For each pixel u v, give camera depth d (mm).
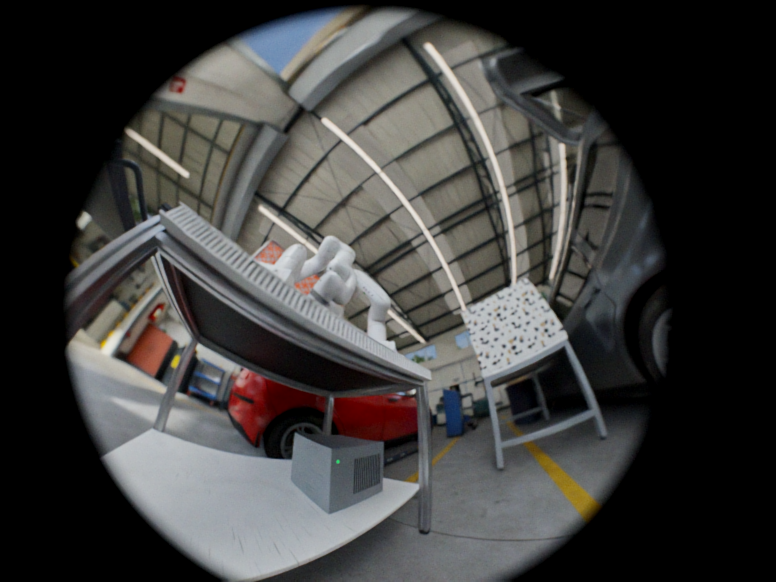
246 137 841
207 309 288
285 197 2634
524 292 897
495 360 894
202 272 143
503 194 1712
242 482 180
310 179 2401
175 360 1189
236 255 173
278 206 2662
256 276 200
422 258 4509
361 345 337
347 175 2455
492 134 1160
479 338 1089
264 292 204
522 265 3661
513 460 428
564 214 1712
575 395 416
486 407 3103
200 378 1720
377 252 4456
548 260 2780
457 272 4566
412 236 3988
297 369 602
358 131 1595
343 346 329
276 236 3504
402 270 4896
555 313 809
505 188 2139
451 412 2176
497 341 949
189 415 677
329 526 120
